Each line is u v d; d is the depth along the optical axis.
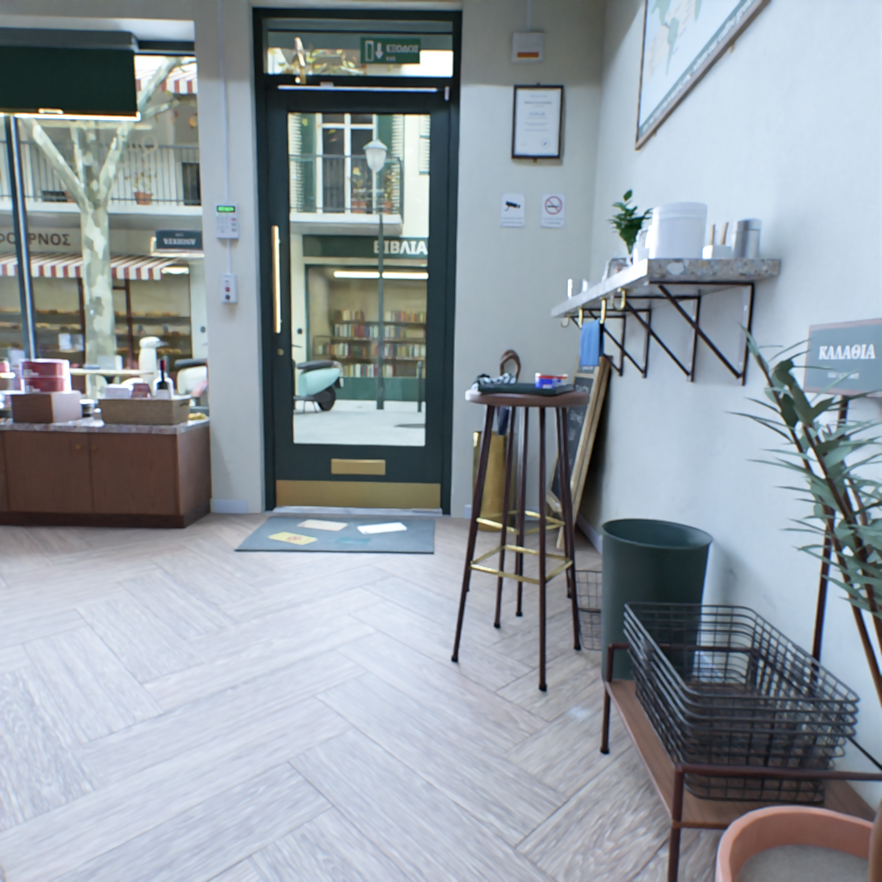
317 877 0.968
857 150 1.040
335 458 3.235
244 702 1.449
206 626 1.852
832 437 0.570
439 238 3.067
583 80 2.889
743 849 0.722
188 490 2.910
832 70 1.117
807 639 1.146
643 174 2.201
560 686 1.547
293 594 2.114
